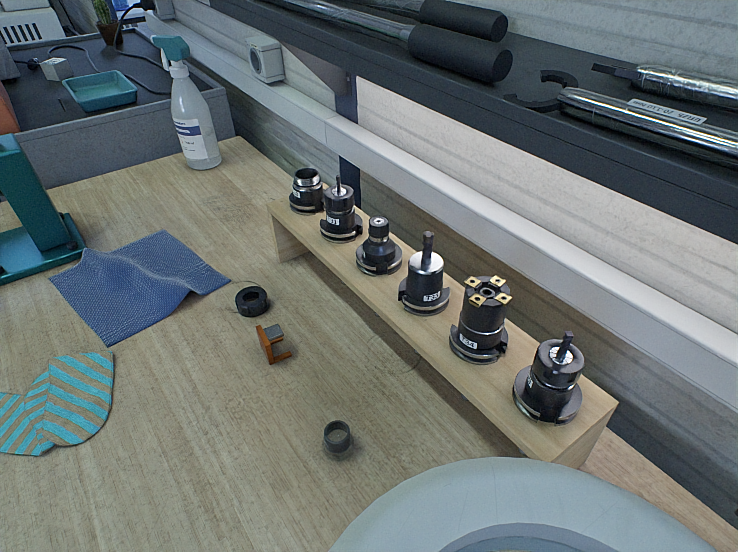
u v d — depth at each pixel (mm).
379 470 548
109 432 594
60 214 919
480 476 169
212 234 906
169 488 539
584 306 588
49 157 1040
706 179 283
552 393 439
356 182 1003
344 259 653
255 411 611
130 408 619
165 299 747
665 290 539
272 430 590
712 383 496
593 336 649
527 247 625
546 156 365
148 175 1083
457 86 410
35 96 1179
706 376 498
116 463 563
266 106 1122
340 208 653
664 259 525
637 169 313
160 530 506
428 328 553
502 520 161
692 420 581
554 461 438
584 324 654
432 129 742
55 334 720
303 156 1164
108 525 511
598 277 562
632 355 611
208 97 1169
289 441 578
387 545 154
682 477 628
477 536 163
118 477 550
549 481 167
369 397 623
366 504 520
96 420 600
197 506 523
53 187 1074
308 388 636
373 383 639
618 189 329
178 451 572
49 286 802
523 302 735
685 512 510
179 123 1024
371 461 557
